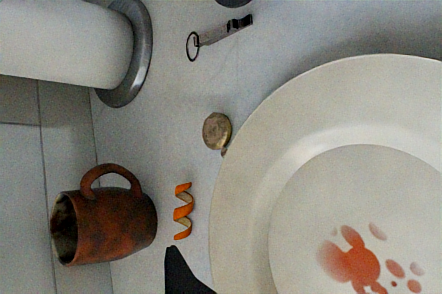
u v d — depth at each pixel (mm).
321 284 271
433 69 206
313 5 287
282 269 296
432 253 219
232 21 336
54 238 406
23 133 475
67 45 396
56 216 411
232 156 317
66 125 519
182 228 396
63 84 533
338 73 248
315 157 277
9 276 419
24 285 427
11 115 471
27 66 387
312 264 277
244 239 312
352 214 255
